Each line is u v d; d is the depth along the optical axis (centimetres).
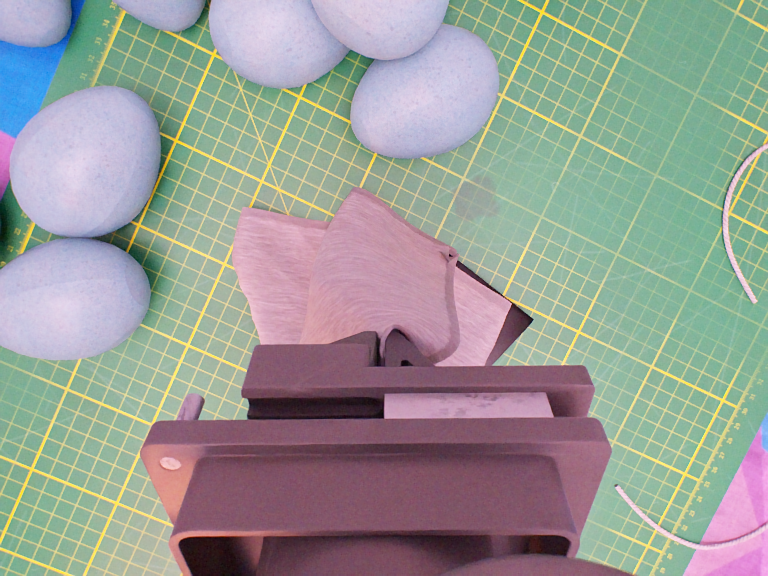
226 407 30.3
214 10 23.7
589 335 31.2
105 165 23.5
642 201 30.7
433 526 10.6
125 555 30.7
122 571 30.7
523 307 30.8
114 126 23.5
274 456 12.0
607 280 31.0
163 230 29.2
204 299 29.6
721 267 31.4
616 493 32.3
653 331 31.5
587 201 30.5
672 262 31.2
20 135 23.6
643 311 31.3
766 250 31.5
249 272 27.7
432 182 29.9
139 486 30.4
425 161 29.7
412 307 20.7
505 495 11.1
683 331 31.6
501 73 29.6
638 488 32.3
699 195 30.9
